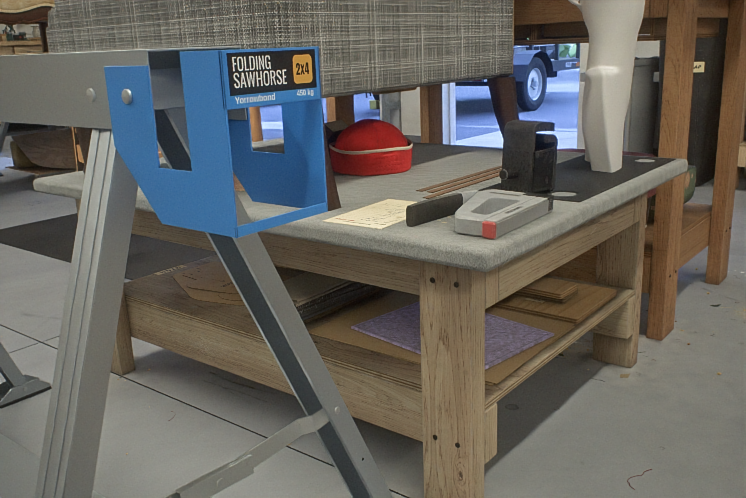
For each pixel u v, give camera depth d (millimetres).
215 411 1491
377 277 1166
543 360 1239
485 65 1570
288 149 615
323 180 598
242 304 1559
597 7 1347
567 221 1085
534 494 1178
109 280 605
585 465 1252
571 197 1194
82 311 598
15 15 3661
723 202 2049
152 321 1609
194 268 1831
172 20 1244
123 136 591
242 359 1438
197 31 1211
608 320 1571
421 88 2585
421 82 1400
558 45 7950
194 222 559
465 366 1050
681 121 1625
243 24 1141
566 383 1551
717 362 1620
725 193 2040
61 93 639
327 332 1384
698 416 1396
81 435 590
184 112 657
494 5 1564
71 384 593
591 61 1384
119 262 611
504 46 1621
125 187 613
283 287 756
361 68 1257
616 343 1613
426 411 1116
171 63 681
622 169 1423
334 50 1198
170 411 1498
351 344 1325
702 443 1304
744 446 1290
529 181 1191
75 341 598
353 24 1225
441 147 1822
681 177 1682
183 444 1371
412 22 1350
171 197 570
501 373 1185
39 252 2744
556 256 1217
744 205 3054
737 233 2639
